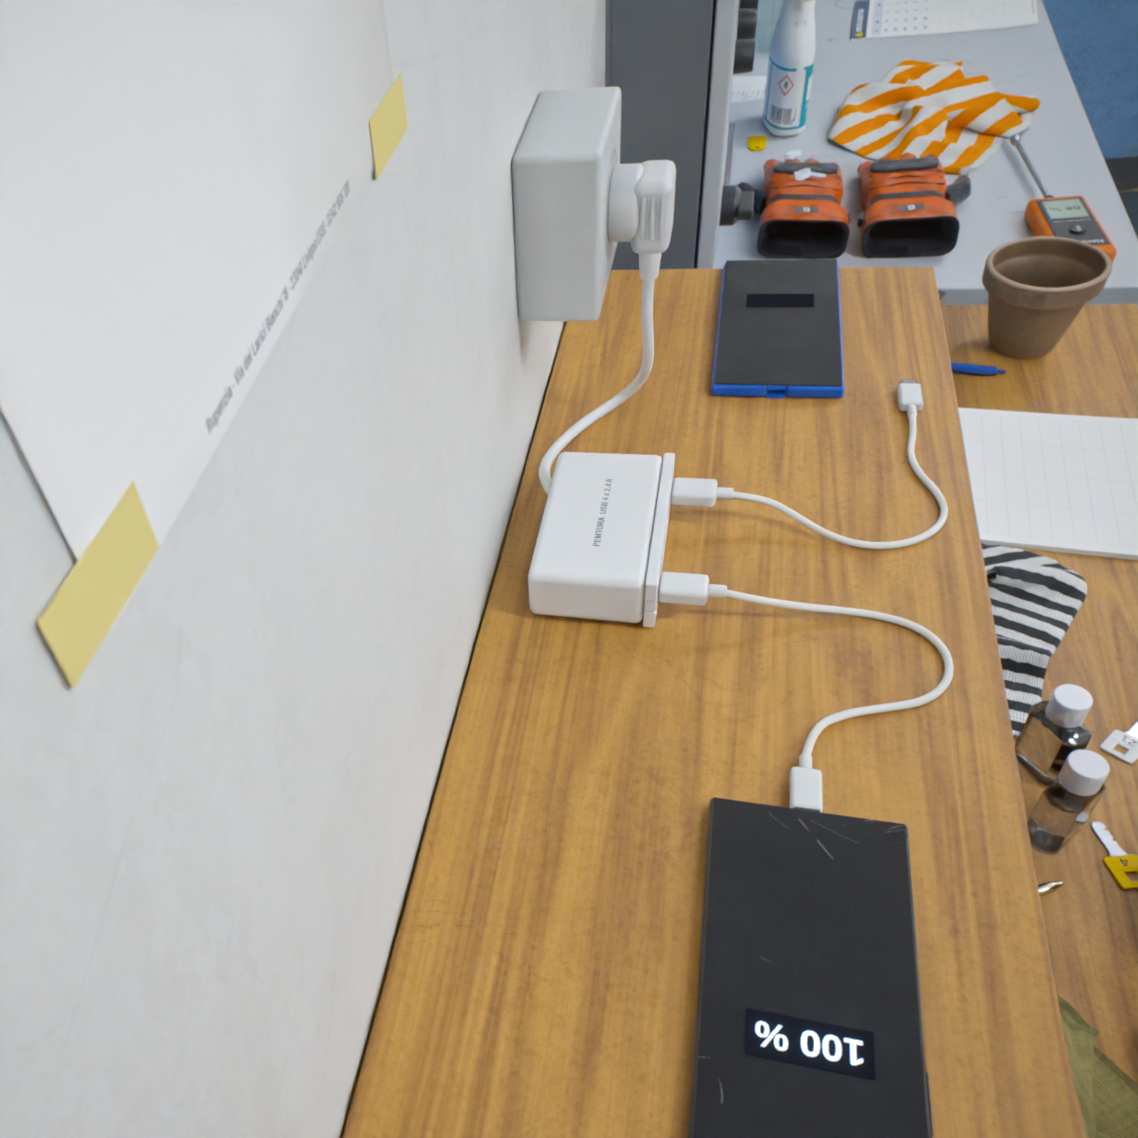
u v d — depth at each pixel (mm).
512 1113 355
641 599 486
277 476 256
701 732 452
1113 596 907
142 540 193
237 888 256
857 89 1724
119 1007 205
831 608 482
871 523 525
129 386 185
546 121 511
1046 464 1026
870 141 1661
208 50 202
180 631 214
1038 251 1148
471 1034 376
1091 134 1568
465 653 499
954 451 552
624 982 380
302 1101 321
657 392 631
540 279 525
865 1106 331
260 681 258
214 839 240
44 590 169
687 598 485
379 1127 359
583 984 382
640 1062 360
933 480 539
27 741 168
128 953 207
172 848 221
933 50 1882
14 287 153
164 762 213
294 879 295
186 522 213
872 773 425
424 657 420
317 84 256
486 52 424
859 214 1453
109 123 173
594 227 499
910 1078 335
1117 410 1074
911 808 411
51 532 169
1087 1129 611
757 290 677
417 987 391
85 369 172
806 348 624
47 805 175
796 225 1494
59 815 179
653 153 825
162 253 192
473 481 479
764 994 361
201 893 237
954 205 1462
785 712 452
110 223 175
